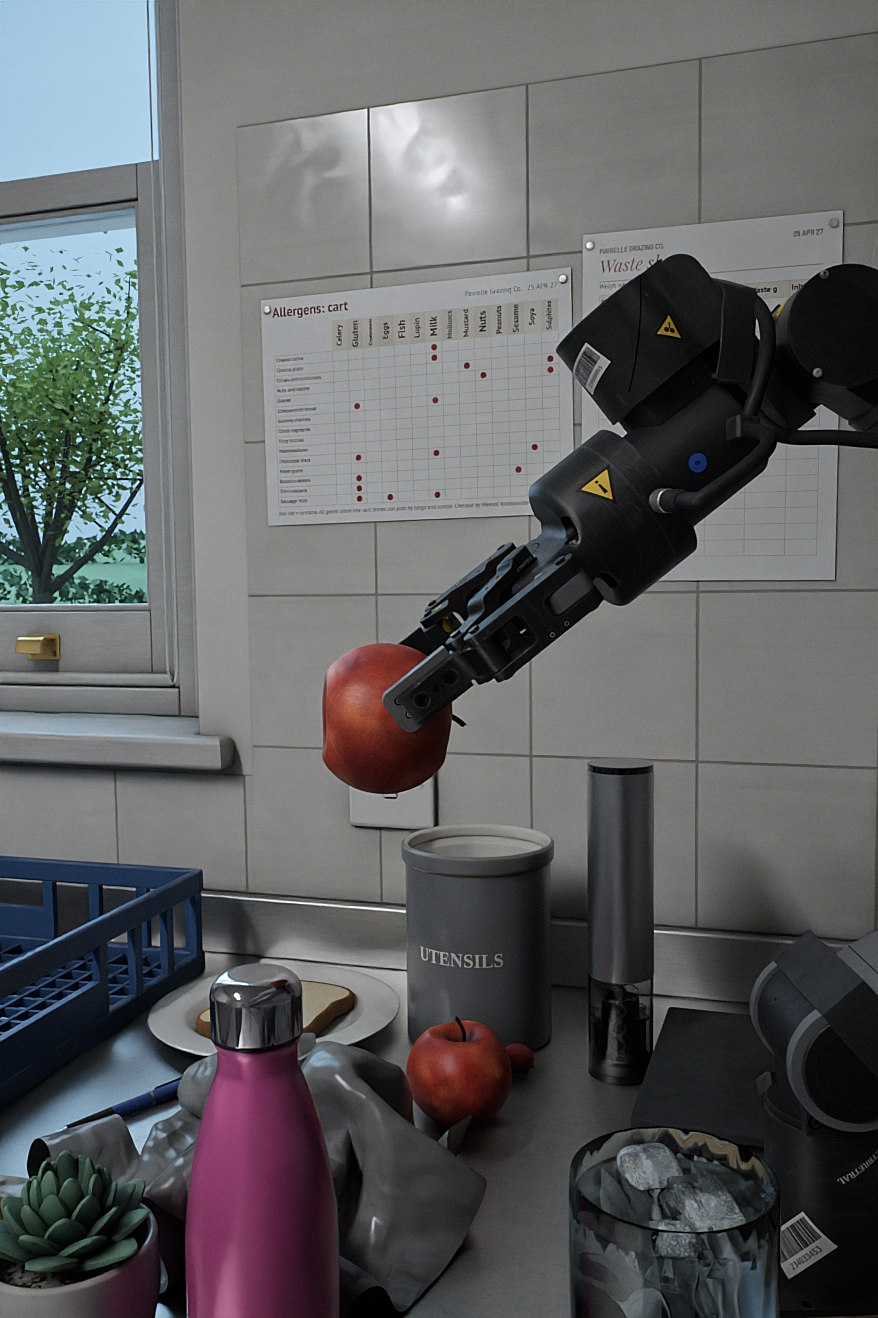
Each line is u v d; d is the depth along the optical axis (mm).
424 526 1060
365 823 1092
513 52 1004
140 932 980
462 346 1034
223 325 1109
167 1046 914
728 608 982
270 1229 467
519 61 1003
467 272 1029
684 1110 729
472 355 1032
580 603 486
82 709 1349
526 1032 886
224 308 1107
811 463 951
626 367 527
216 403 1117
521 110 1004
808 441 533
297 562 1102
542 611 484
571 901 1045
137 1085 843
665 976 1009
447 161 1027
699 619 990
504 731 1052
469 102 1017
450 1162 641
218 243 1104
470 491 1042
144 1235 552
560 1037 922
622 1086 832
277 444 1097
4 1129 777
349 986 1007
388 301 1052
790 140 939
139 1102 797
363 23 1043
